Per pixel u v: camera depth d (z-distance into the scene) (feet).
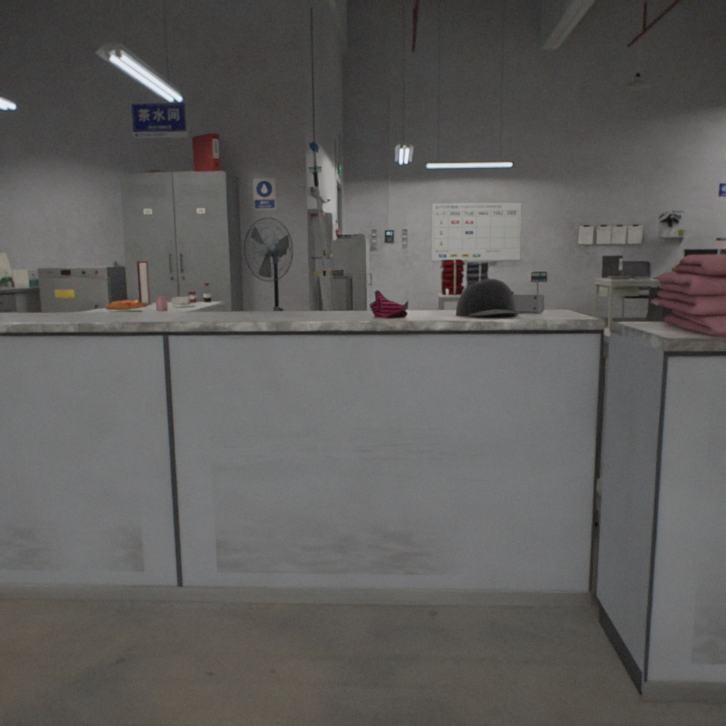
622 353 5.924
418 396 6.659
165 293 19.000
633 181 33.747
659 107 33.125
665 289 5.898
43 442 6.912
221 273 18.837
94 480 6.955
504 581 6.935
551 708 5.389
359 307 26.892
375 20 33.055
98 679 5.817
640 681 5.522
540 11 32.655
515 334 6.516
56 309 18.998
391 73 33.423
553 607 6.931
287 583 7.047
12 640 6.425
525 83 33.221
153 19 19.217
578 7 27.380
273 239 18.563
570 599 6.918
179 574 7.069
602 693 5.567
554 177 33.885
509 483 6.763
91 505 7.002
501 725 5.200
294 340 6.623
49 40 19.438
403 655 6.123
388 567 6.967
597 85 33.087
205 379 6.727
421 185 34.237
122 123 19.727
